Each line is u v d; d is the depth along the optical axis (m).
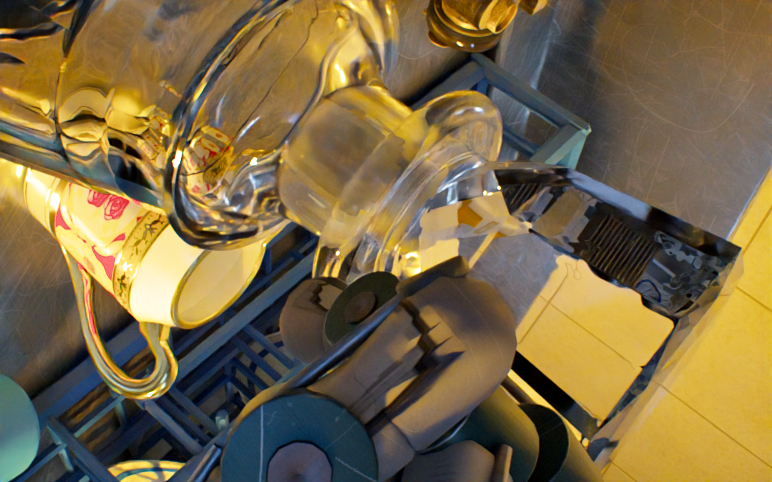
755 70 0.662
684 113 0.727
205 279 0.432
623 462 1.174
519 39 0.734
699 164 0.747
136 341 0.526
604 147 0.807
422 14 0.590
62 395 0.502
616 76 0.752
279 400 0.103
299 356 0.159
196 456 0.491
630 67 0.737
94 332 0.400
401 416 0.105
